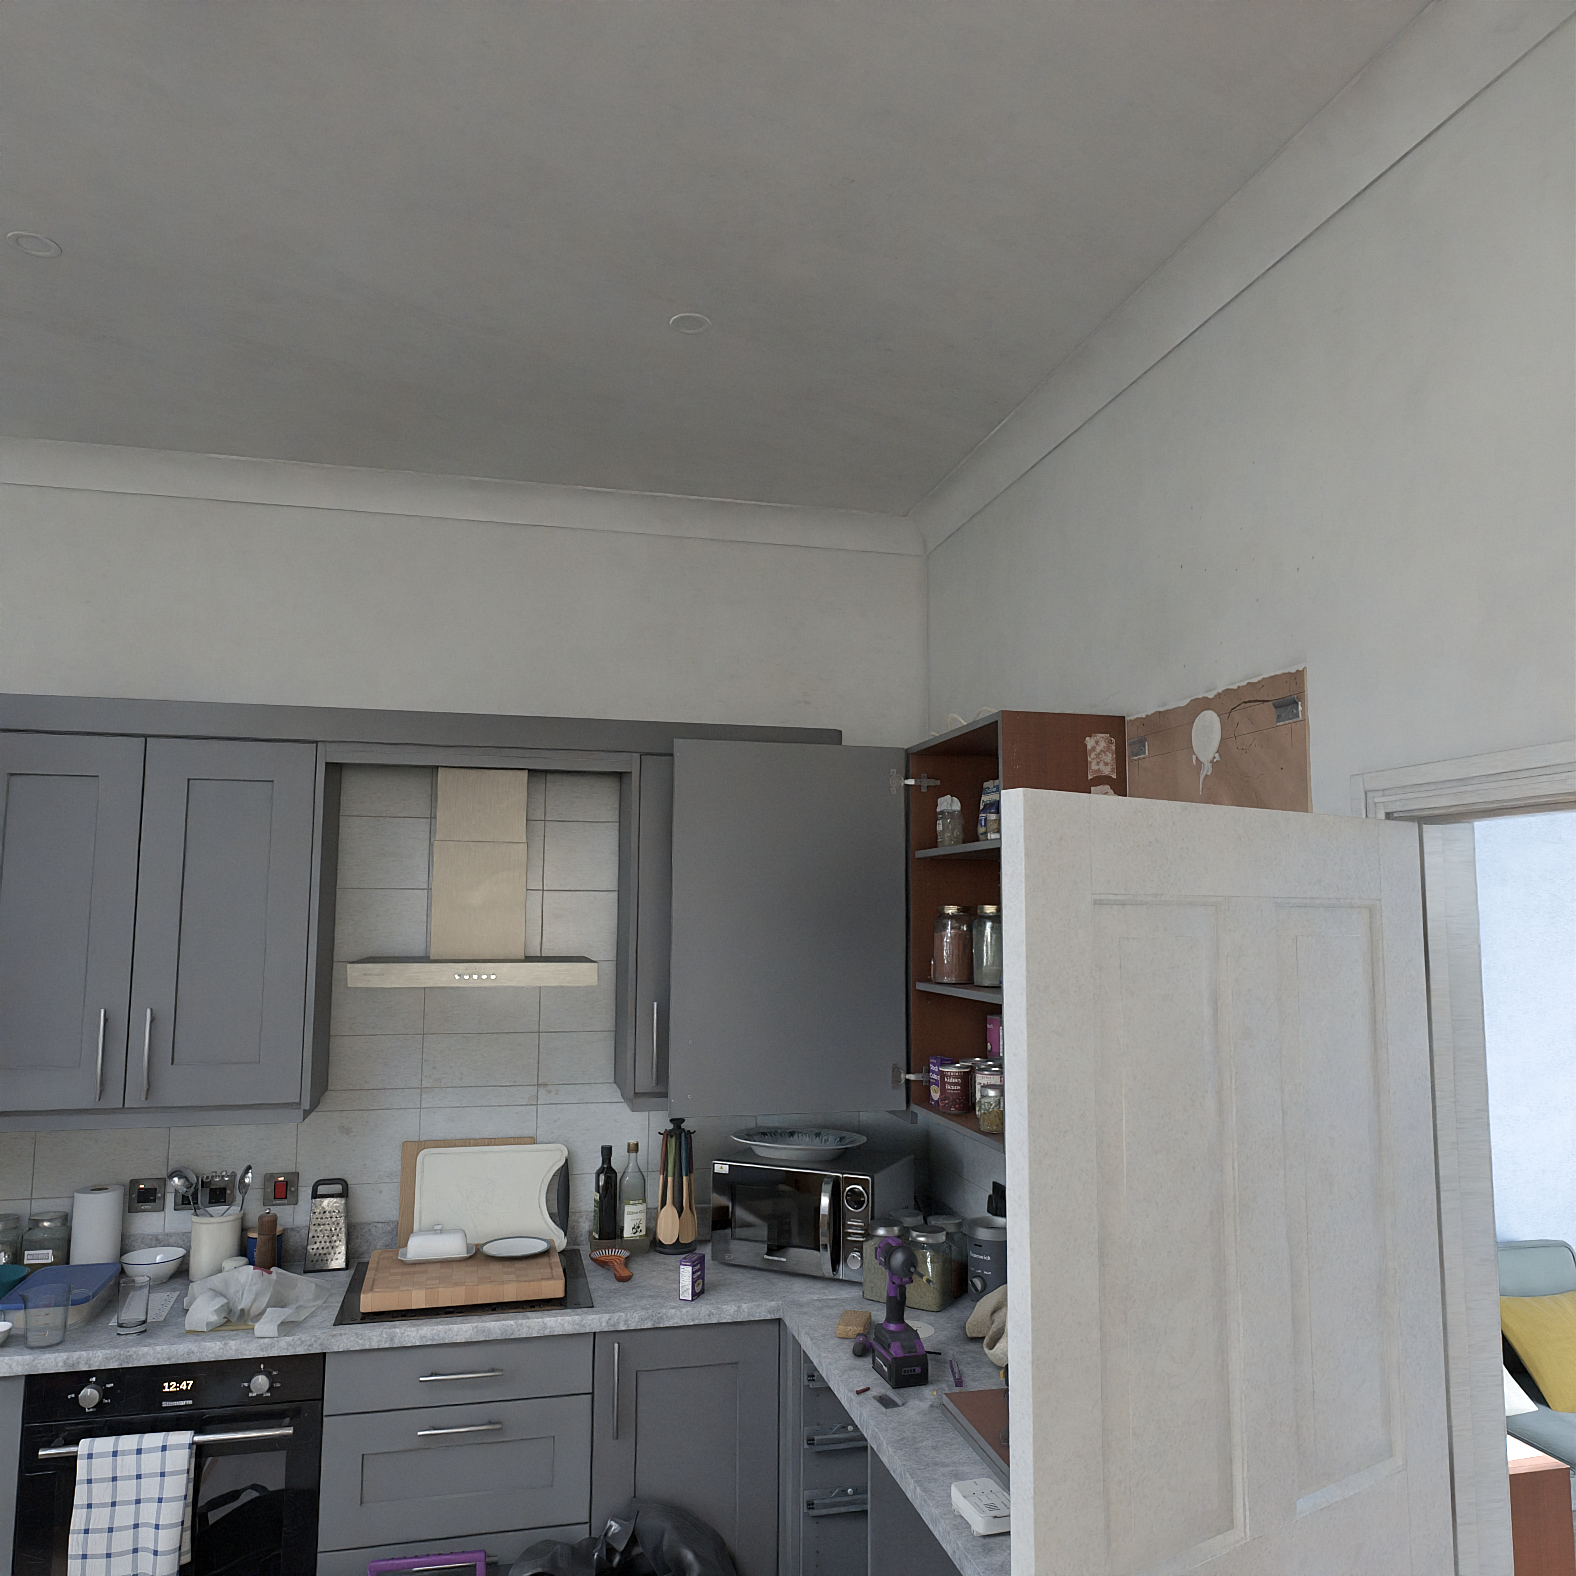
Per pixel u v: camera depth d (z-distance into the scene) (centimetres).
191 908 297.4
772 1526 289.4
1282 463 210.6
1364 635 189.2
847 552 382.2
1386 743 183.8
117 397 294.3
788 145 196.7
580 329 258.9
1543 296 158.1
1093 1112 135.0
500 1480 276.9
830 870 302.0
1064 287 240.6
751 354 270.0
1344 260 196.4
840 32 171.4
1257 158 199.4
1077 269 233.9
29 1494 254.3
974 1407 221.7
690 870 293.7
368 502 347.8
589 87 183.1
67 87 183.7
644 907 323.0
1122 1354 135.4
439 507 352.3
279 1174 324.3
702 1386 289.5
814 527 377.6
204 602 335.6
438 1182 330.2
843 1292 300.5
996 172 203.5
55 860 291.4
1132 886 141.8
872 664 380.5
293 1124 327.1
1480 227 168.8
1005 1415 218.2
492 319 254.7
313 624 341.9
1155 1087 141.7
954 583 363.5
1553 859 434.6
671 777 328.2
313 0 165.9
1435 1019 178.7
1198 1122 145.5
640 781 326.2
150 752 298.1
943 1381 243.4
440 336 262.4
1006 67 178.3
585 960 314.4
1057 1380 128.6
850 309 249.8
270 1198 323.2
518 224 219.6
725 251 228.2
